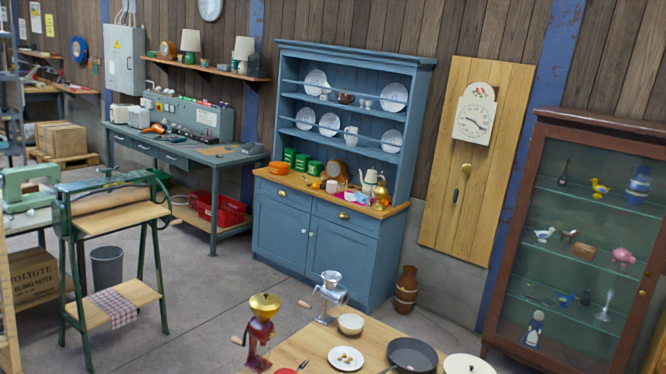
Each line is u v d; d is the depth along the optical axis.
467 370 1.797
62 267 2.664
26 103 7.503
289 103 4.078
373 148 3.674
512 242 2.866
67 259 3.914
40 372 2.686
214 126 4.580
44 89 6.395
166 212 2.787
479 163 3.263
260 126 4.488
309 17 3.905
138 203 2.871
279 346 1.962
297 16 3.978
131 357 2.887
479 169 3.271
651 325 2.841
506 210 3.223
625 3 2.612
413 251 3.745
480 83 3.032
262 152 4.423
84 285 3.230
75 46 6.094
